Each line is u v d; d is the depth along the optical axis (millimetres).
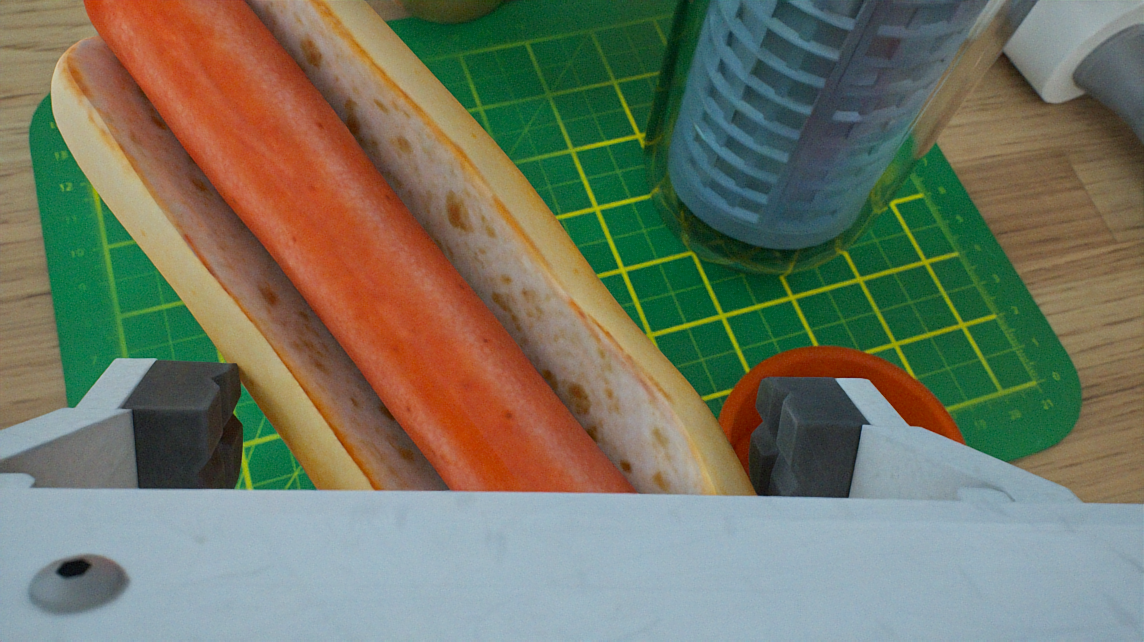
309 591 76
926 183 366
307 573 78
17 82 346
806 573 82
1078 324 348
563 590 78
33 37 355
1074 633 78
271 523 83
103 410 118
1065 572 86
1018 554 87
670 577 81
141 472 122
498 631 73
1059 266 358
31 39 355
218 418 126
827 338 331
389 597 76
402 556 80
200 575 77
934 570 84
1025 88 397
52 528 81
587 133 360
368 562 79
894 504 95
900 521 91
